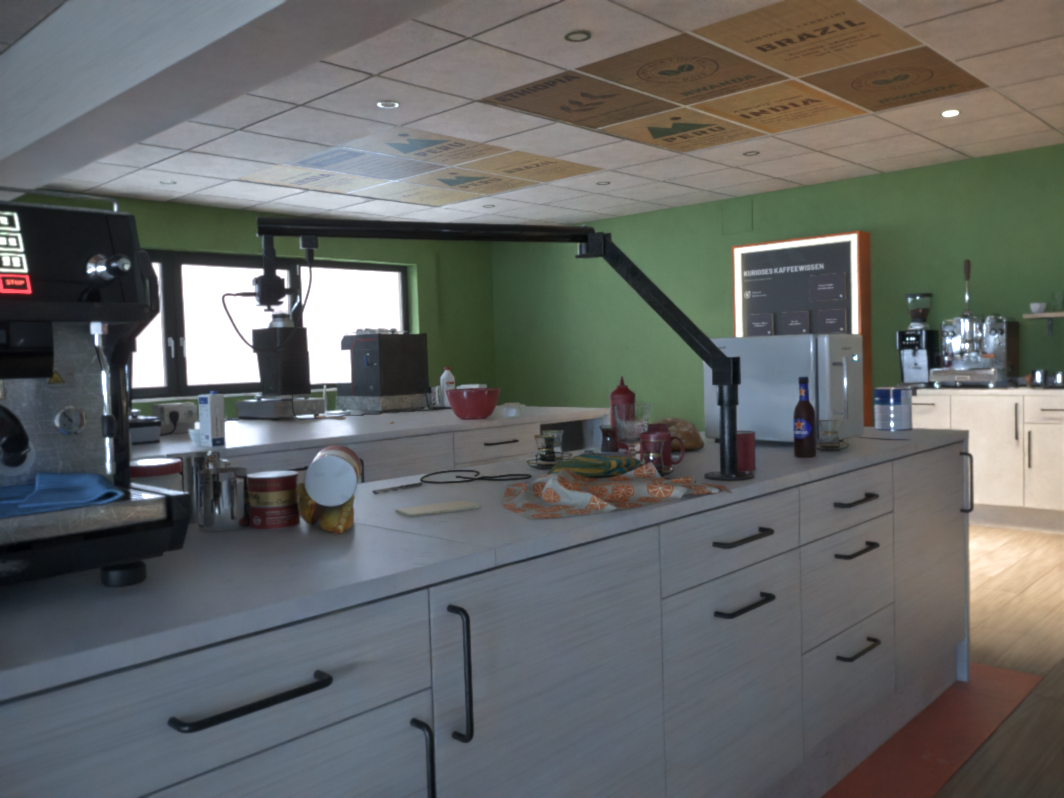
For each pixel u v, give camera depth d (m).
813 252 6.899
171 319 7.081
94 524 1.163
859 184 6.790
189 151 5.321
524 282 9.281
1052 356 5.956
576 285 8.794
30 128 3.423
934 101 4.741
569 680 1.577
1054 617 3.853
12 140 3.573
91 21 2.967
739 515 2.000
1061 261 5.888
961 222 6.302
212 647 1.089
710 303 7.753
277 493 1.653
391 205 7.389
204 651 1.080
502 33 3.539
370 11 2.239
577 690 1.594
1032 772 2.477
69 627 1.065
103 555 1.190
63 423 1.319
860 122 5.131
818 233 7.038
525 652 1.494
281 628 1.158
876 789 2.409
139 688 1.023
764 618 2.087
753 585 2.048
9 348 1.130
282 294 2.115
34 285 1.151
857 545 2.465
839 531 2.390
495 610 1.441
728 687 1.972
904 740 2.702
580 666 1.599
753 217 7.421
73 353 1.329
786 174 6.594
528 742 1.501
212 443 3.400
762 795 2.149
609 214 8.229
